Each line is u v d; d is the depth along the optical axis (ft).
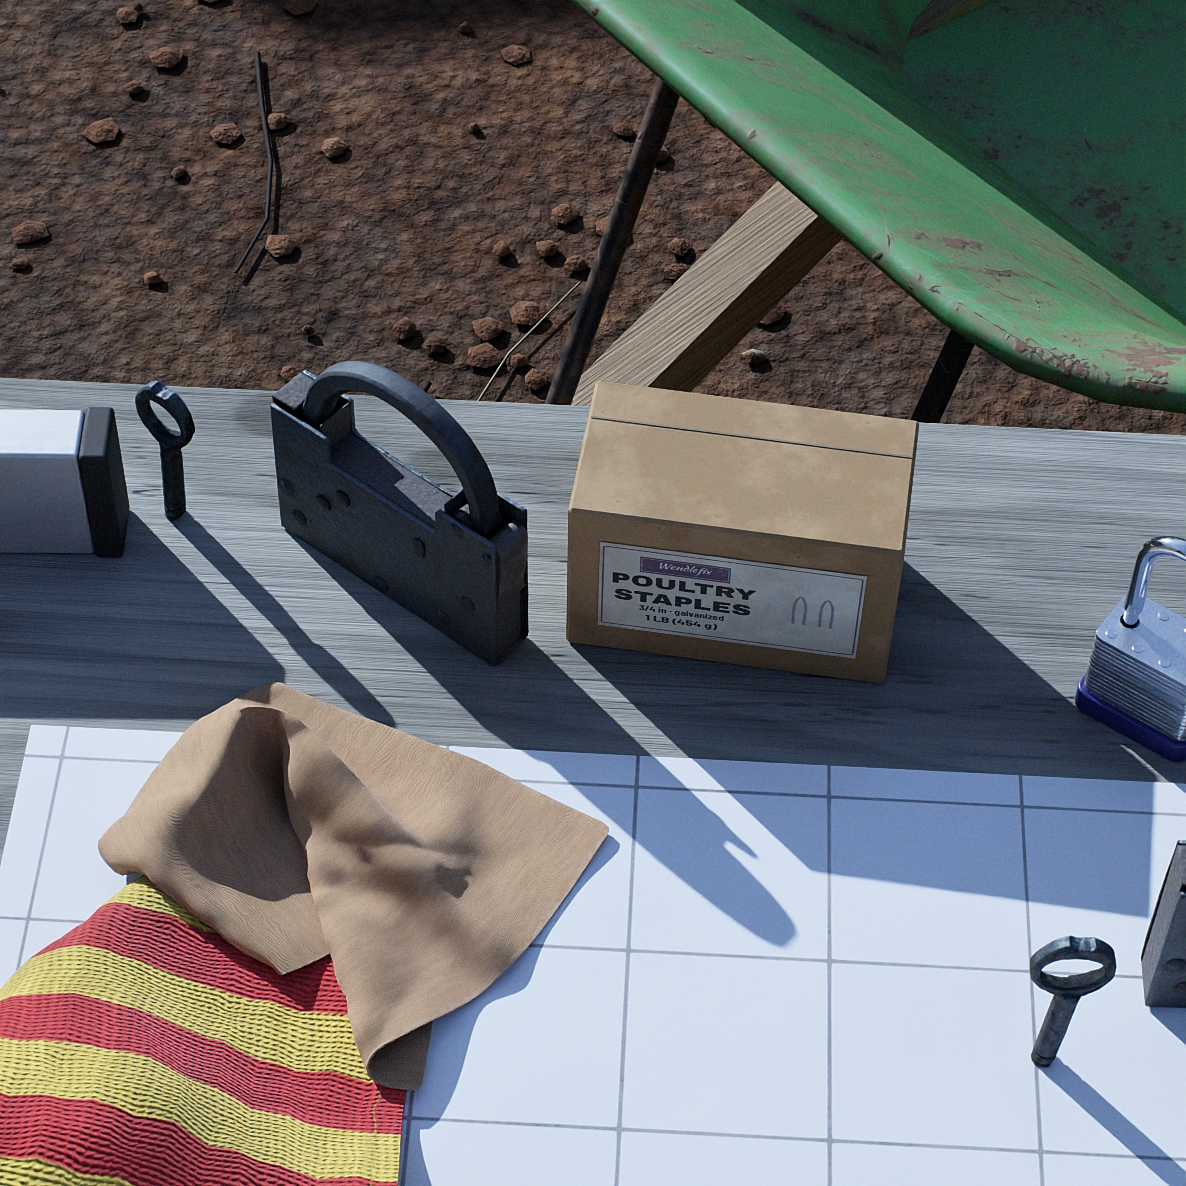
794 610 3.146
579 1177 2.827
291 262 7.212
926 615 3.291
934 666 3.244
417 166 7.443
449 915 2.967
